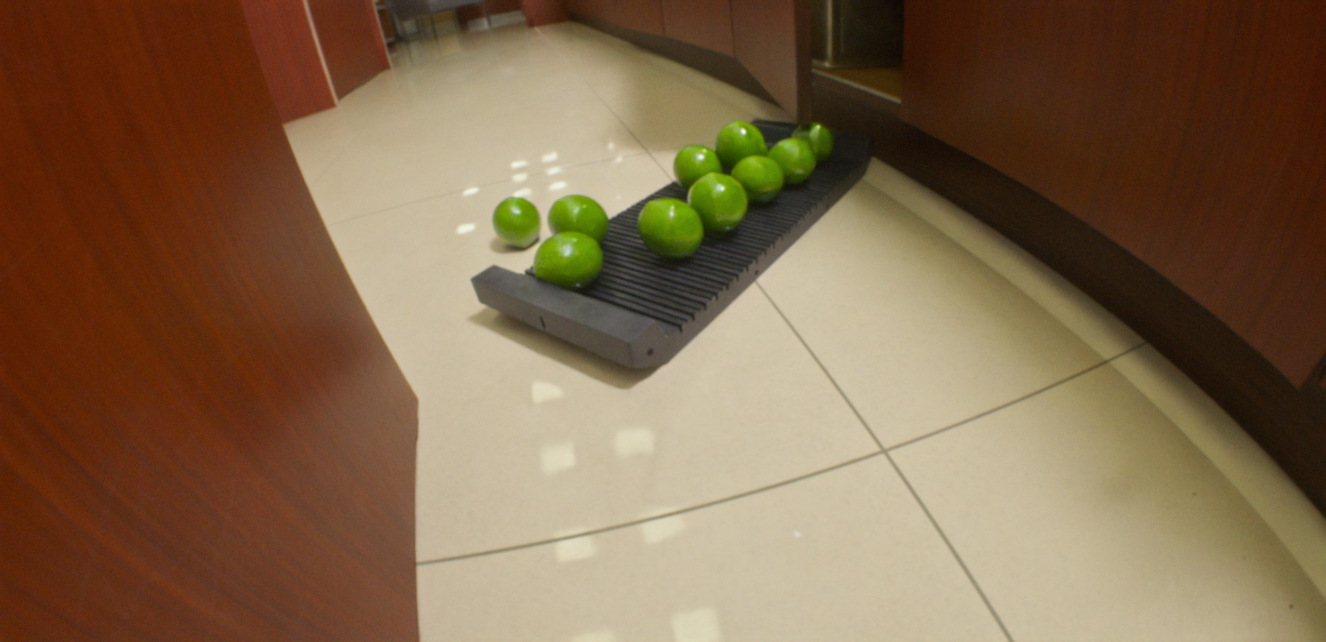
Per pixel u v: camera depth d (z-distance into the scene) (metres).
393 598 0.224
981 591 0.220
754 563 0.258
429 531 0.292
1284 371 0.182
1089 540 0.224
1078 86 0.305
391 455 0.294
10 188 0.069
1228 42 0.169
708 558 0.264
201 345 0.146
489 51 2.441
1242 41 0.159
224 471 0.139
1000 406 0.317
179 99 0.147
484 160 0.852
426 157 0.929
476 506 0.306
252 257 0.194
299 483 0.184
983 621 0.206
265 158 0.218
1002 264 0.450
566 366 0.405
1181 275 0.259
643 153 0.777
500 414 0.370
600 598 0.251
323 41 1.815
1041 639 0.189
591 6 2.423
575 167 0.761
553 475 0.321
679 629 0.233
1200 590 0.174
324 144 1.235
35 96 0.075
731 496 0.295
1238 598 0.159
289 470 0.180
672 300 0.419
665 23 1.339
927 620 0.214
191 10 0.150
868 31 0.733
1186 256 0.252
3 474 0.057
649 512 0.293
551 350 0.422
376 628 0.195
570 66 1.584
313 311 0.245
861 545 0.257
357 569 0.203
